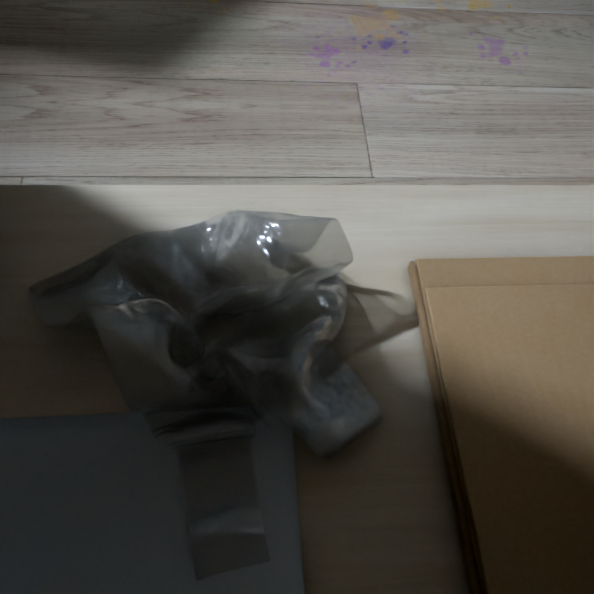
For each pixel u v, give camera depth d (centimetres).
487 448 38.0
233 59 80.3
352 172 72.7
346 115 77.4
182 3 84.9
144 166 69.8
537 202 51.1
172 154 71.1
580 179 76.1
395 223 48.4
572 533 35.9
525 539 35.5
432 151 75.8
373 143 75.4
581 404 40.2
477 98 81.5
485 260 45.8
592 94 84.5
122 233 45.2
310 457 38.3
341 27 86.0
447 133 77.6
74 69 76.3
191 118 74.3
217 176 70.2
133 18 82.2
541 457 38.1
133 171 69.2
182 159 70.9
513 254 48.1
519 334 42.4
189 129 73.4
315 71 80.8
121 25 81.3
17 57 76.2
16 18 79.8
